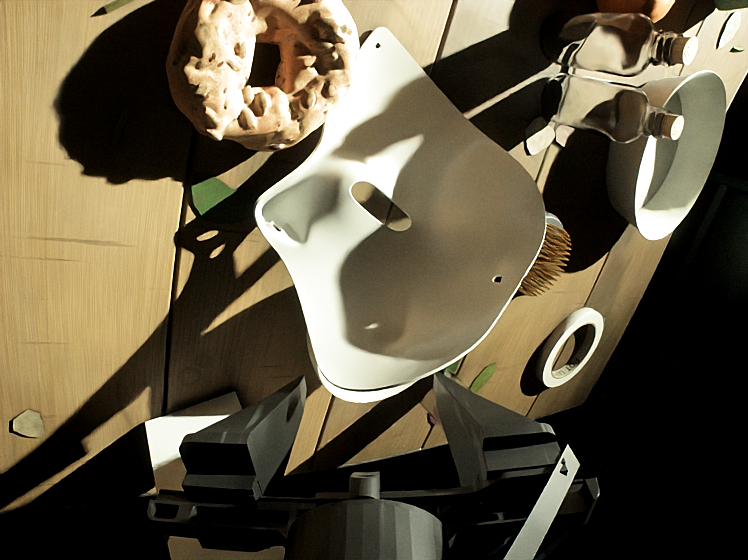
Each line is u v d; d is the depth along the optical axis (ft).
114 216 0.686
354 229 0.789
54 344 0.727
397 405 1.281
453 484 3.656
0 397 0.714
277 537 0.481
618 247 1.492
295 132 0.685
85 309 0.730
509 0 0.830
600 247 1.426
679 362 4.456
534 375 1.607
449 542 0.463
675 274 5.068
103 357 0.788
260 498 0.521
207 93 0.582
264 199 0.748
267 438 0.572
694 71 1.259
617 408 7.354
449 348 0.663
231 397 0.950
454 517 0.495
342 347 0.709
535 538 0.394
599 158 1.207
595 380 1.966
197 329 0.861
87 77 0.569
